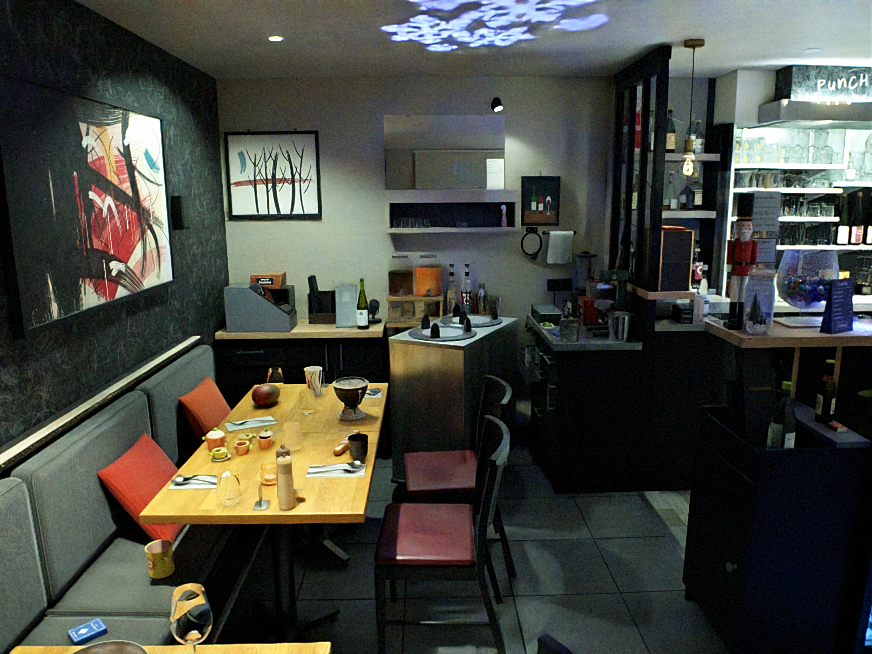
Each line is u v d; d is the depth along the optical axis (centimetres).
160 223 312.9
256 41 312.3
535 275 439.0
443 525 244.4
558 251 429.2
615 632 249.4
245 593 276.8
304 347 402.0
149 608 195.6
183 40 306.2
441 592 277.3
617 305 370.9
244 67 374.2
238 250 431.0
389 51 339.5
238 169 418.0
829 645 222.7
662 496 363.8
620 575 287.9
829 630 221.4
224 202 424.4
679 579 283.7
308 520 195.5
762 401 239.9
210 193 397.6
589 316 397.6
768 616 219.4
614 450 364.7
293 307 431.9
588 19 278.6
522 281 439.6
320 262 434.0
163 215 316.6
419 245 433.1
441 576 223.7
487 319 379.3
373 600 272.0
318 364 404.4
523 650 240.3
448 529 241.0
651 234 341.3
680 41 317.4
